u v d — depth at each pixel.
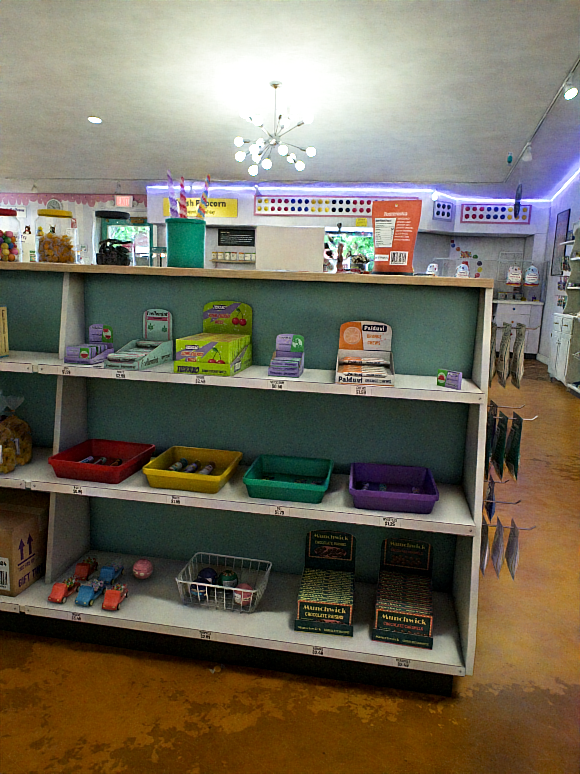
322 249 1.803
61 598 1.754
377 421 1.853
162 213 9.956
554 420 5.095
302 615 1.658
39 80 6.362
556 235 8.822
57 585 1.774
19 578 1.798
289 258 1.828
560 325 6.853
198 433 1.966
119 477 1.734
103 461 1.881
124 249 1.937
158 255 10.563
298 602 1.653
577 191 7.964
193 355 1.649
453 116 6.595
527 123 6.652
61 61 5.924
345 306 1.809
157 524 2.051
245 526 1.994
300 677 1.669
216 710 1.529
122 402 1.994
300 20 4.980
